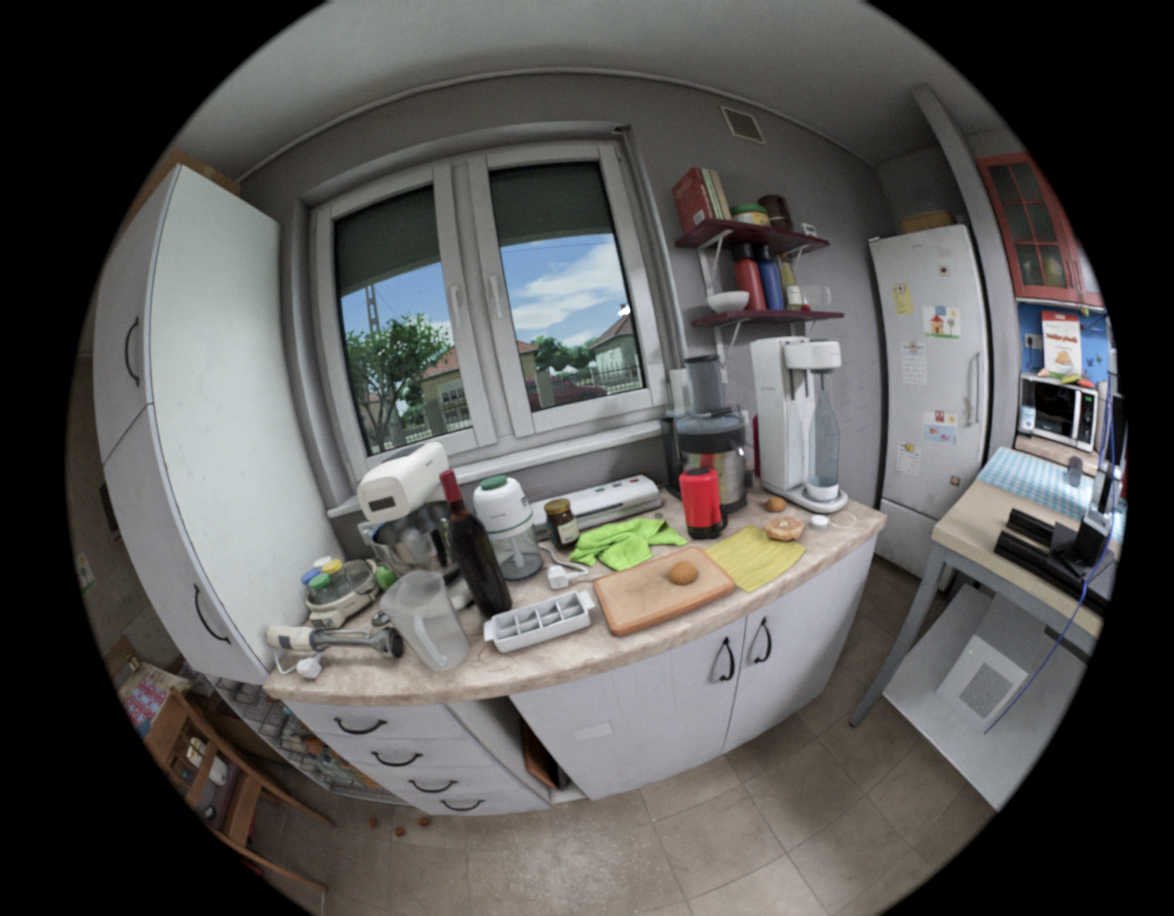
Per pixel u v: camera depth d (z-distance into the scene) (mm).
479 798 540
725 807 576
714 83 651
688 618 483
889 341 1104
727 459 729
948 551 410
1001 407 569
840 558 534
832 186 931
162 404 203
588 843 533
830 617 626
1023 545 207
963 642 523
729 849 417
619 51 499
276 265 552
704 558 603
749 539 651
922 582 484
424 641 508
